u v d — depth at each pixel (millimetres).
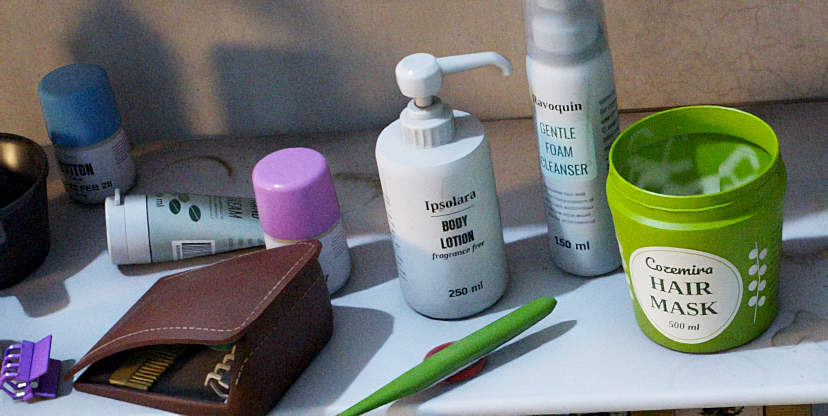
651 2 1253
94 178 1261
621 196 1052
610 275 1161
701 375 1081
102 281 1210
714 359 1090
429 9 1276
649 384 1080
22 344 1133
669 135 1101
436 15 1279
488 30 1283
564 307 1141
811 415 1121
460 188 1090
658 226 1038
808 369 1075
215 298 1073
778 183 1055
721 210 1031
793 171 1225
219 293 1076
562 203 1130
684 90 1291
